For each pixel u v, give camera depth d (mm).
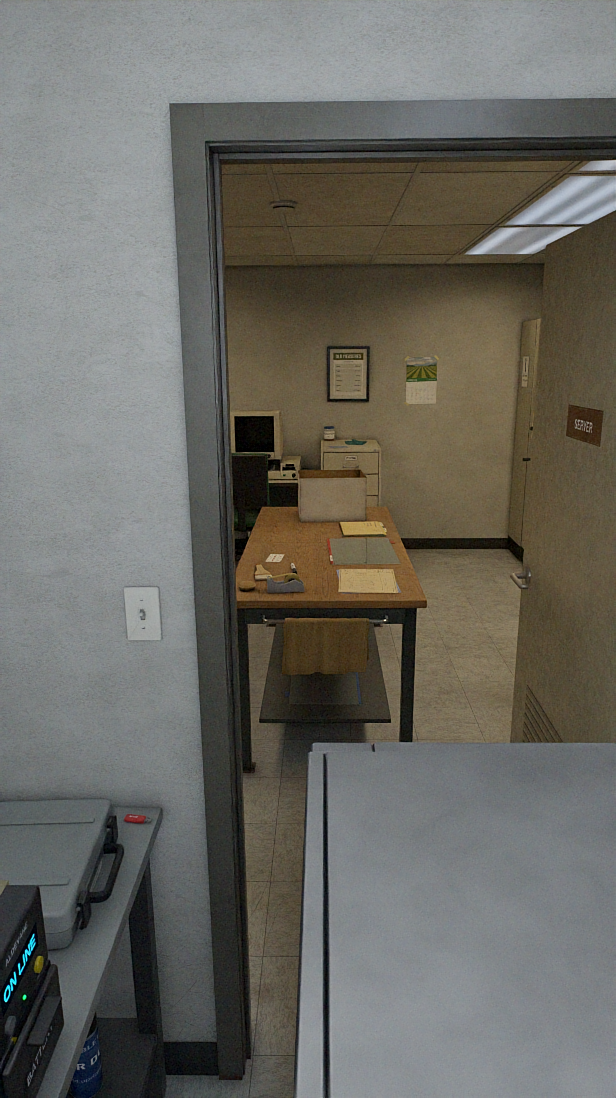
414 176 2995
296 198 3415
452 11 1158
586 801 556
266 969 2032
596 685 1823
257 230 4264
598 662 1810
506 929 432
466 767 603
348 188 3218
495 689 3732
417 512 6389
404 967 406
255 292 5932
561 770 598
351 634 2744
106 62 1184
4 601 1430
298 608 2786
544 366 2247
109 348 1302
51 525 1389
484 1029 368
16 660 1463
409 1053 356
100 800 1432
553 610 2163
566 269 2042
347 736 3278
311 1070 348
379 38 1169
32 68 1188
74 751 1515
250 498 5470
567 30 1162
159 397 1323
